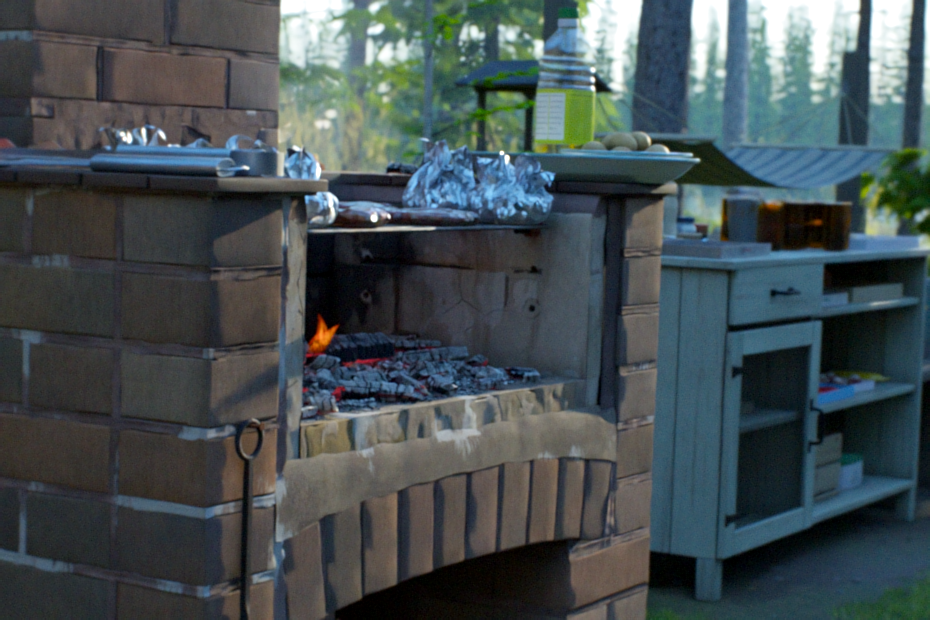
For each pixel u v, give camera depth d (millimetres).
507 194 2882
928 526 5682
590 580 2999
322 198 2484
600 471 3007
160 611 2247
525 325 3021
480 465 2702
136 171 2257
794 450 5032
